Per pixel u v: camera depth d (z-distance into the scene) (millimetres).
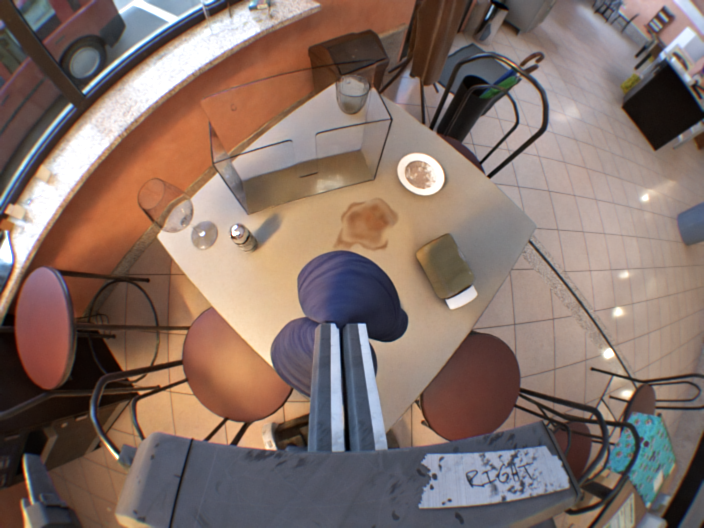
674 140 2509
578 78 2240
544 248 1499
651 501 500
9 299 470
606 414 1314
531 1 1751
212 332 809
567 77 2194
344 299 140
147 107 642
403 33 1539
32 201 536
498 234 661
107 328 661
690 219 1774
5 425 274
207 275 575
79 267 900
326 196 637
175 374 1168
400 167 652
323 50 1023
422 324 597
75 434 673
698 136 2692
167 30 670
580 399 1324
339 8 1024
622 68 2695
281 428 1034
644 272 1753
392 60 1762
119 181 860
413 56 1389
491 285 631
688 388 1579
